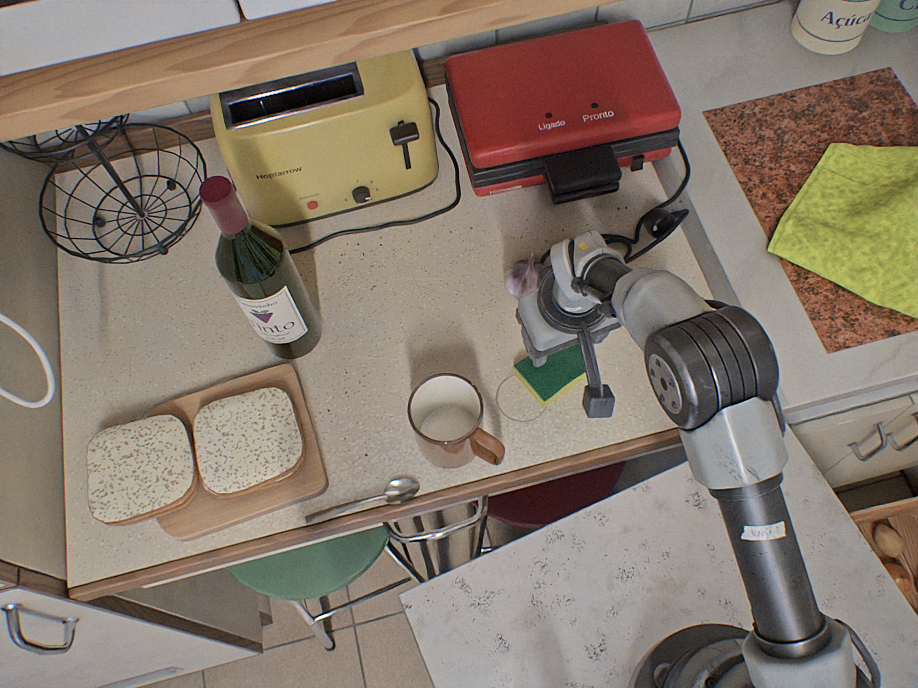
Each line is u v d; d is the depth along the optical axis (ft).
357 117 2.990
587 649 2.666
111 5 1.673
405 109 3.033
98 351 3.250
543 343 2.419
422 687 5.338
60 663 3.821
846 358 3.057
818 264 3.175
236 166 3.072
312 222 3.476
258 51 1.817
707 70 3.737
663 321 1.645
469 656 2.677
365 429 3.036
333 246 3.414
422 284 3.306
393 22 1.835
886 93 3.613
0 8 1.622
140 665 4.423
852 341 3.083
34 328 3.093
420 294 3.286
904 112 3.560
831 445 4.150
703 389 1.509
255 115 3.104
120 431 2.939
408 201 3.497
